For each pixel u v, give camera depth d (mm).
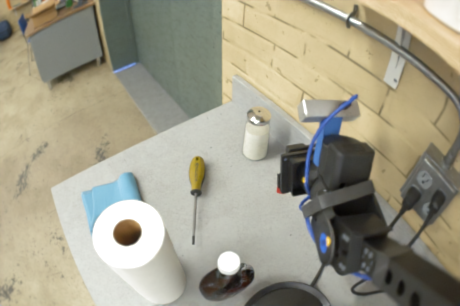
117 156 720
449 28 151
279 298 470
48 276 1261
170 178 677
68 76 2626
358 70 469
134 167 697
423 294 129
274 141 759
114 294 478
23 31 2327
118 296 476
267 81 719
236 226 594
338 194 312
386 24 367
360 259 255
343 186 340
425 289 128
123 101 2310
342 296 474
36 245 1390
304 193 449
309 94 611
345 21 407
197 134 775
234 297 488
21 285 1163
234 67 818
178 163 708
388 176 503
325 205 309
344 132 568
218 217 608
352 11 414
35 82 2613
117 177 675
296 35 560
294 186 462
